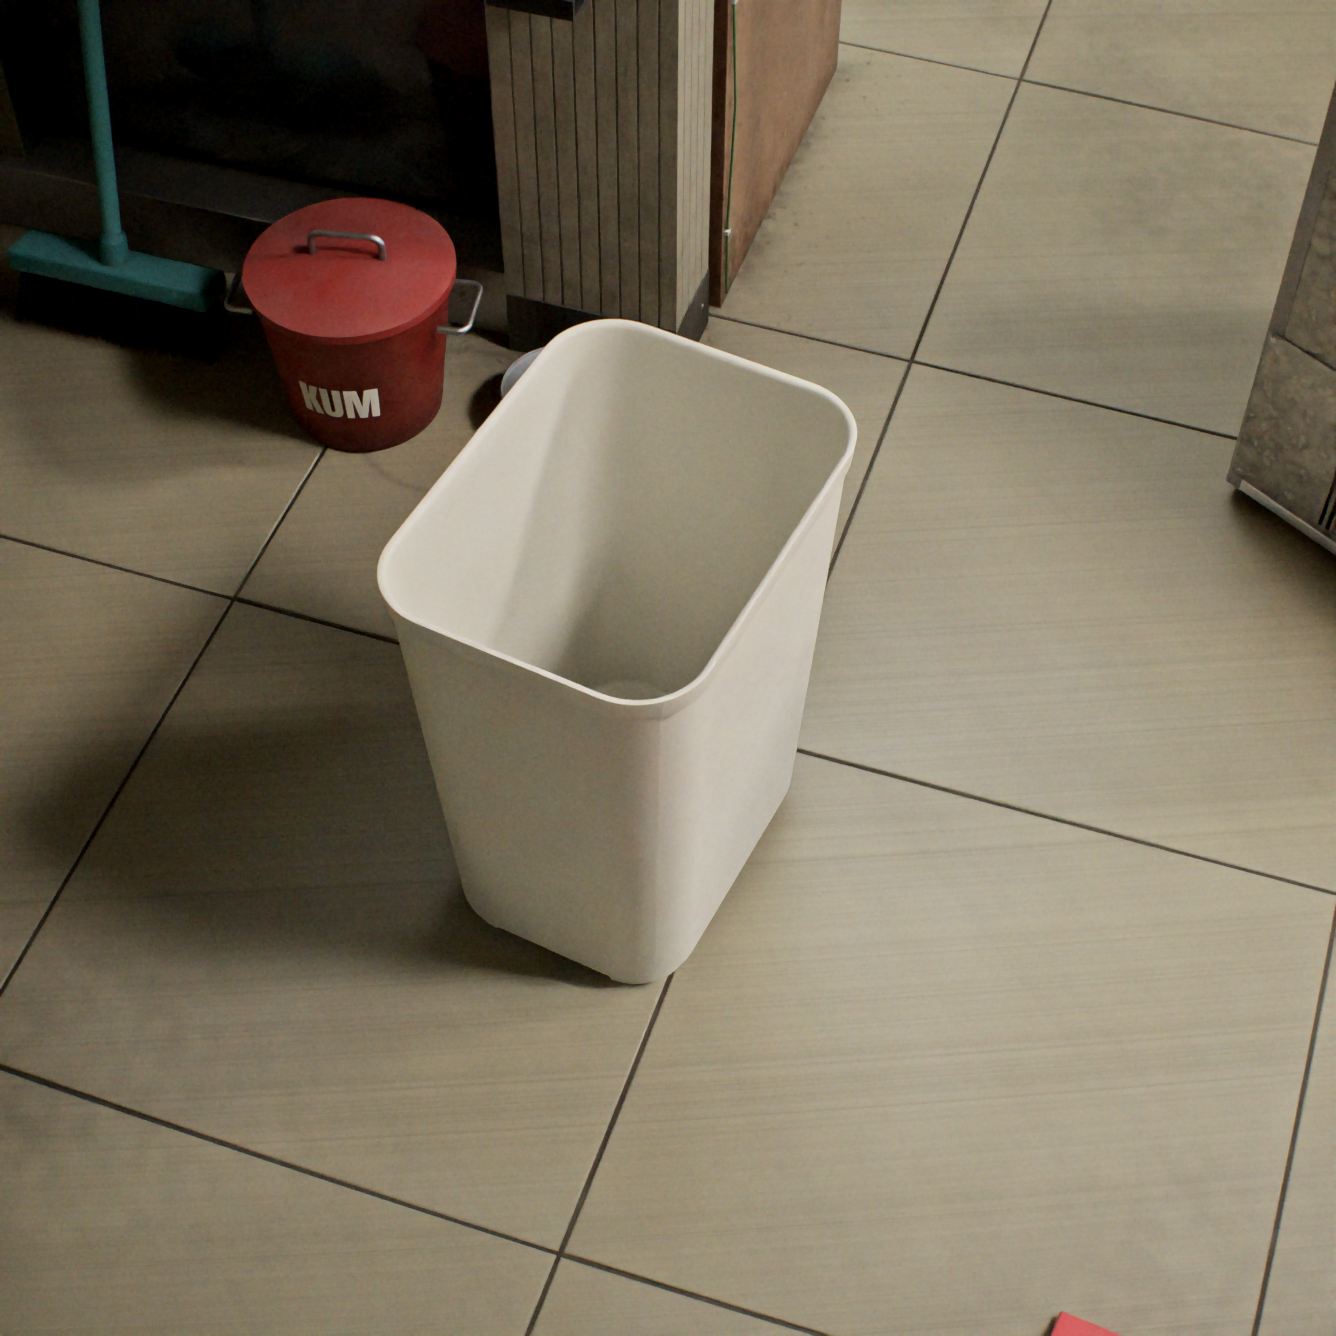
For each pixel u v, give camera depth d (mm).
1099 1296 1900
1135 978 2104
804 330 2668
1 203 2773
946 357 2640
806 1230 1942
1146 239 2781
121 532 2462
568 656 2218
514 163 2417
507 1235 1940
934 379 2617
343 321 2362
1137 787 2245
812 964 2115
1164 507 2488
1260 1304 1895
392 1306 1895
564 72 2296
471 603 1960
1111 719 2299
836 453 1914
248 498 2494
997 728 2292
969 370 2626
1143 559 2439
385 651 2355
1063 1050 2055
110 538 2456
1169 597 2404
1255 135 2920
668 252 2445
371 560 2436
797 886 2170
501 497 1939
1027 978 2104
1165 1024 2072
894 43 3040
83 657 2350
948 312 2691
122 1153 1985
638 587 2192
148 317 2606
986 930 2138
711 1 2300
